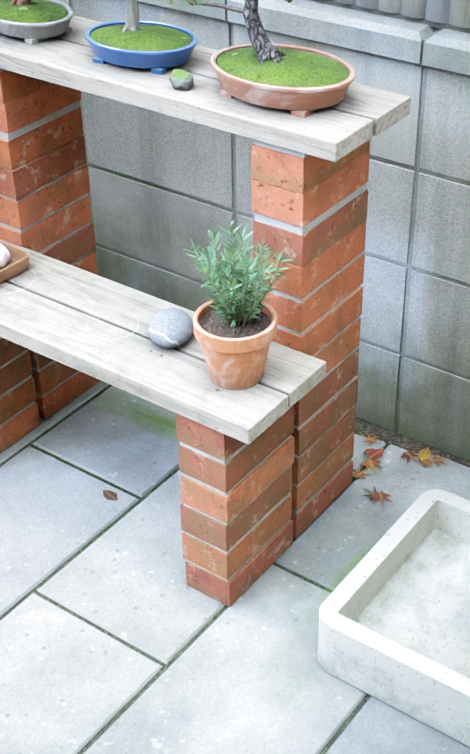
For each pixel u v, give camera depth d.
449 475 2.350
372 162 2.163
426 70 2.010
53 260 2.229
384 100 1.834
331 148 1.715
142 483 2.344
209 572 2.055
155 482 2.346
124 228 2.648
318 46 2.111
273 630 2.022
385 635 1.955
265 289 1.765
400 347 2.337
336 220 1.914
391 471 2.363
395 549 2.025
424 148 2.083
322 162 1.814
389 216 2.199
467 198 2.079
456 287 2.186
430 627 1.968
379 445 2.431
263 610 2.060
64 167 2.294
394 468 2.370
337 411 2.163
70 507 2.288
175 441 2.451
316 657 1.972
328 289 1.973
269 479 2.024
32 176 2.229
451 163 2.065
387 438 2.445
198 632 2.028
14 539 2.217
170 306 2.088
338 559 2.161
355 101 1.833
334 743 1.833
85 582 2.123
